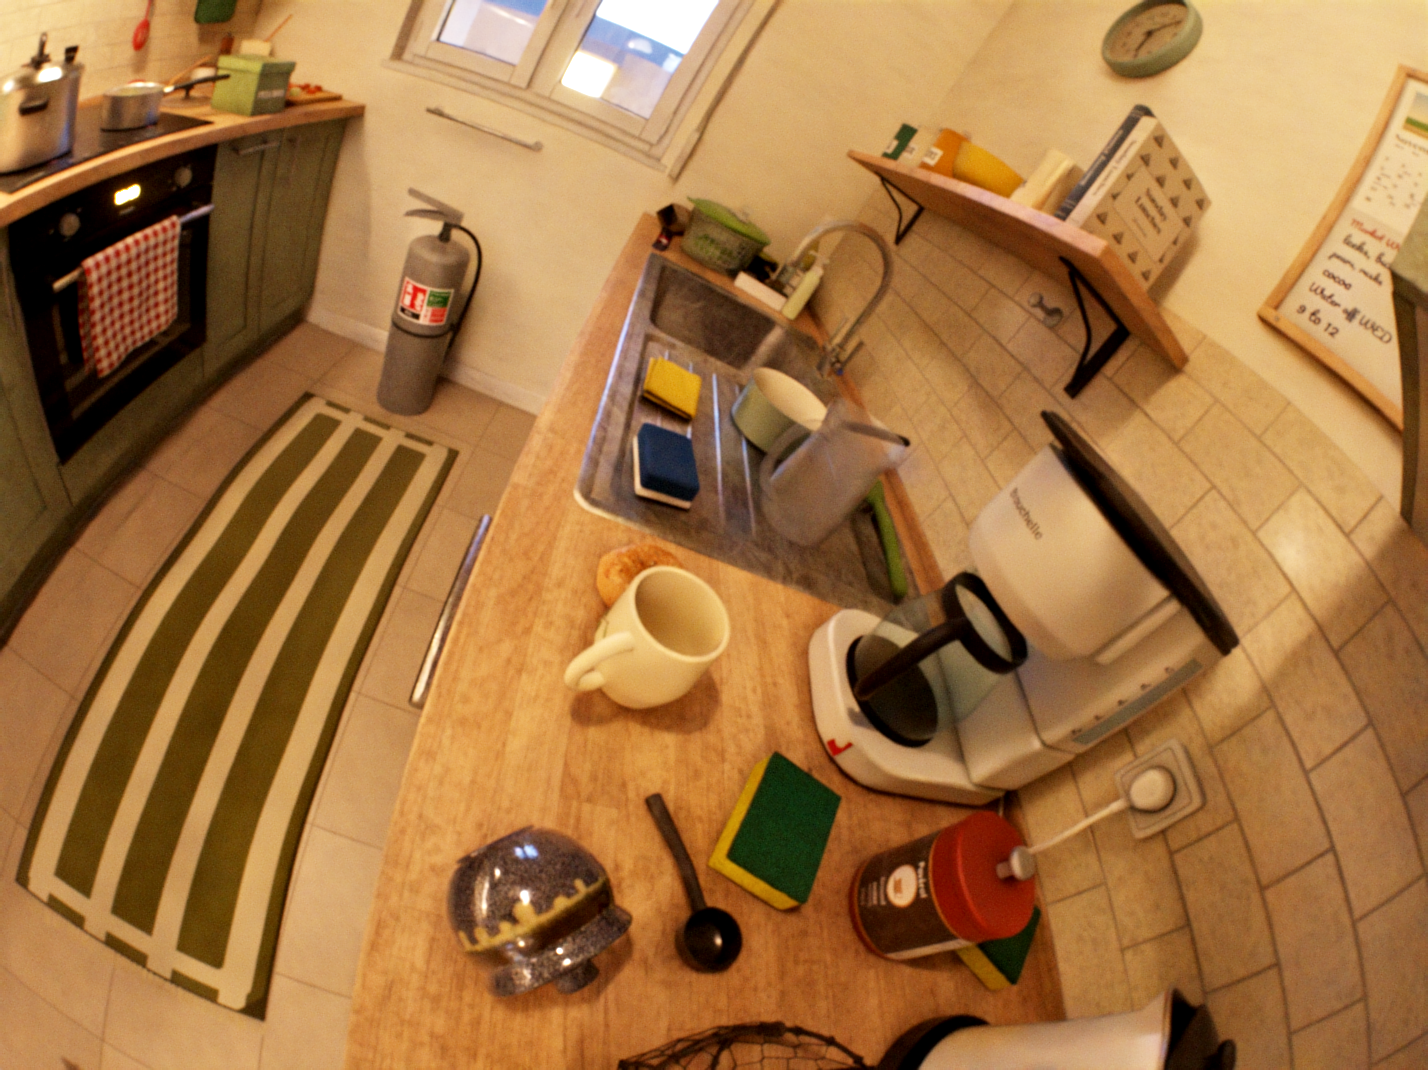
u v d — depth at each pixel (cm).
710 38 121.2
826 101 129.8
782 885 30.4
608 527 50.8
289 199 119.1
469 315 178.4
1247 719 29.3
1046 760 41.0
